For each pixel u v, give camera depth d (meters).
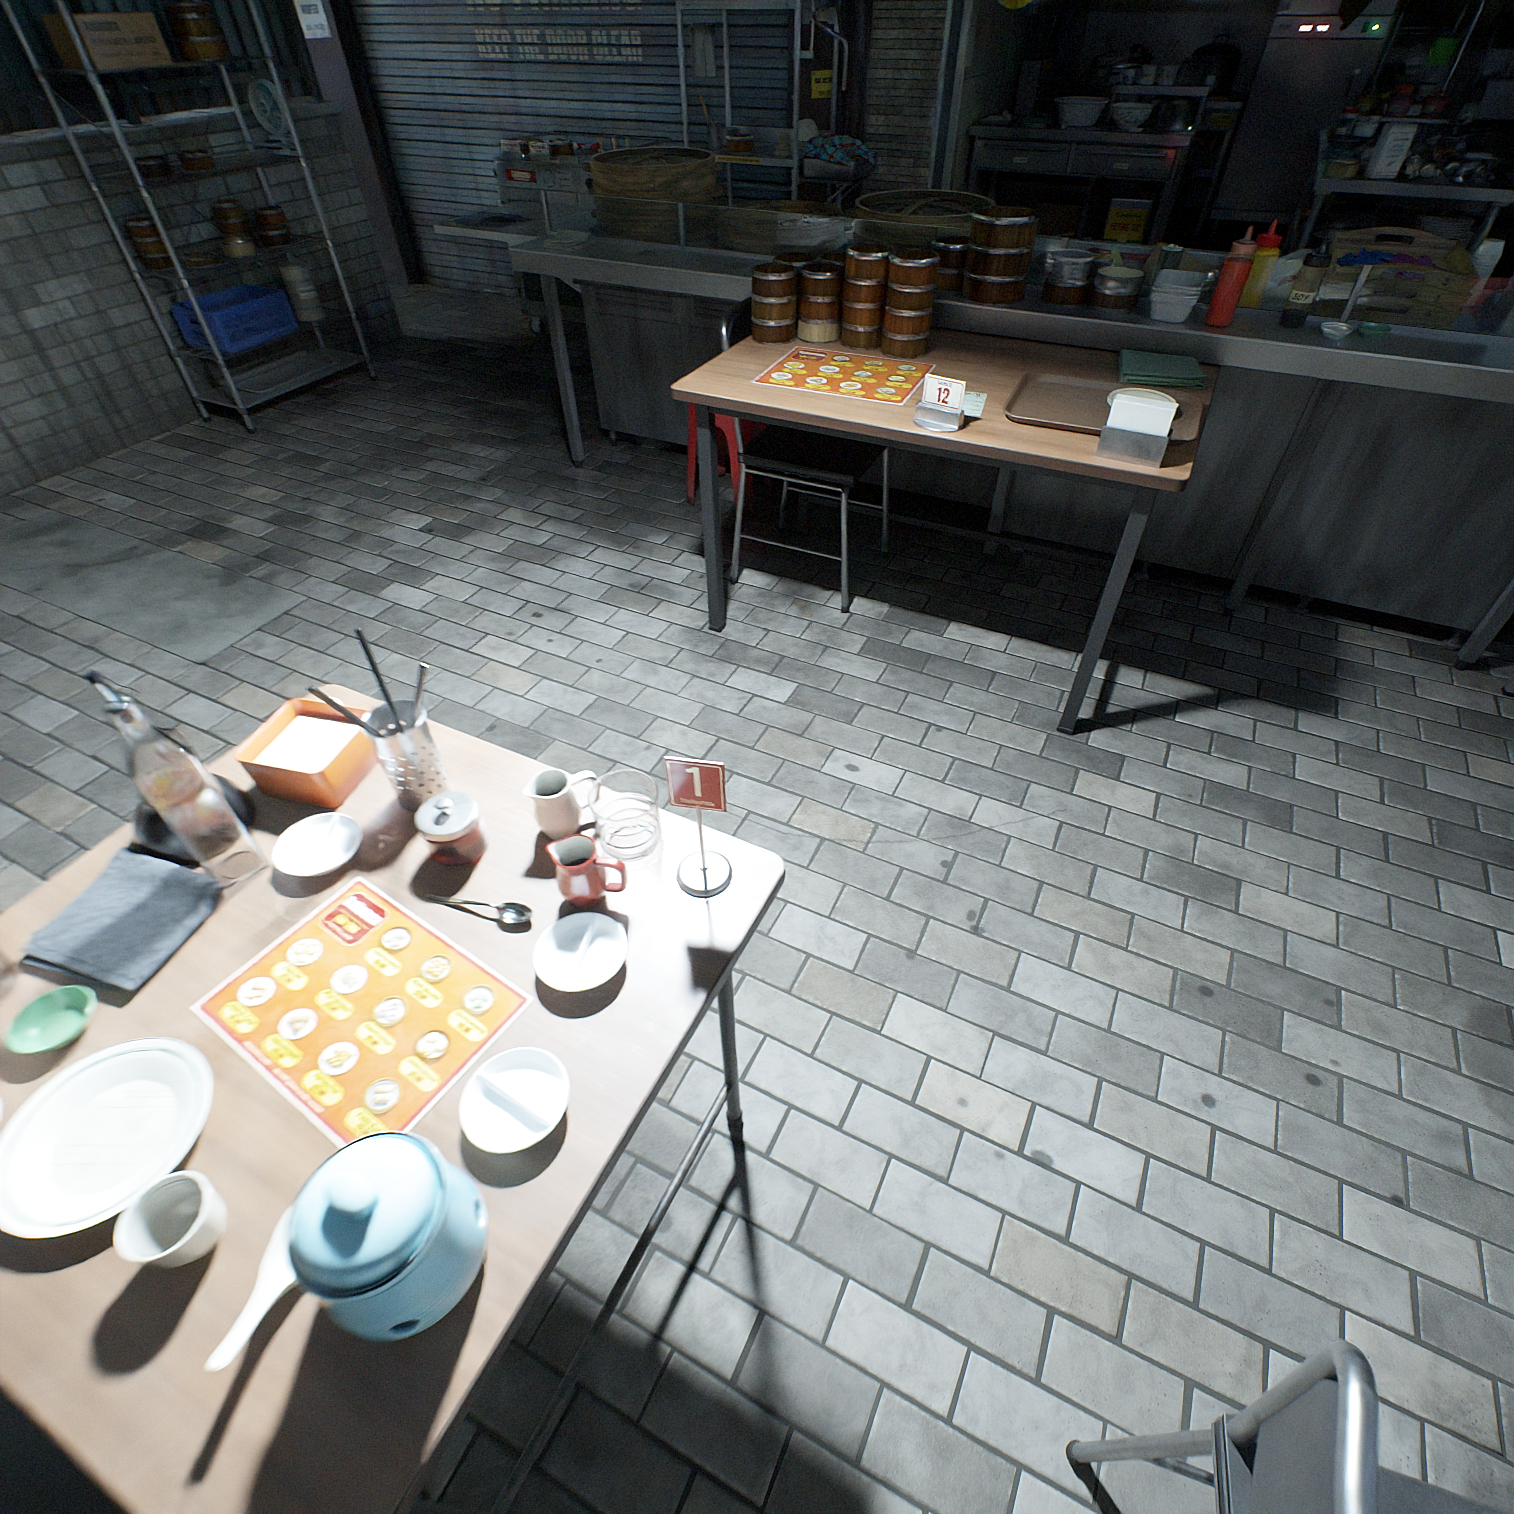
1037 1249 1.342
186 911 0.920
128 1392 0.619
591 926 0.895
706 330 3.088
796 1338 1.258
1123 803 2.061
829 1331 1.267
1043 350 2.244
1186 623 2.629
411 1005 0.850
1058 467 1.758
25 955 0.894
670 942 0.903
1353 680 2.407
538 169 4.129
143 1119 0.765
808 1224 1.372
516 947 0.900
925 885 1.883
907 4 3.504
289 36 3.904
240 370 4.069
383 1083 0.790
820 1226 1.370
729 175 4.221
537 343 4.743
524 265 2.869
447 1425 0.604
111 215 3.353
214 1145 0.750
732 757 2.200
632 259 2.710
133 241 3.507
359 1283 0.564
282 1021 0.838
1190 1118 1.493
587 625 2.659
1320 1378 0.613
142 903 0.930
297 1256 0.570
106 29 2.953
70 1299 0.664
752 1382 1.219
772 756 2.204
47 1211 0.699
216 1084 0.792
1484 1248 1.336
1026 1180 1.419
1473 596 2.344
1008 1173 1.428
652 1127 1.493
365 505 3.290
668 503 3.270
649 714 2.331
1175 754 2.186
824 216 2.528
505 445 3.699
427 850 1.003
